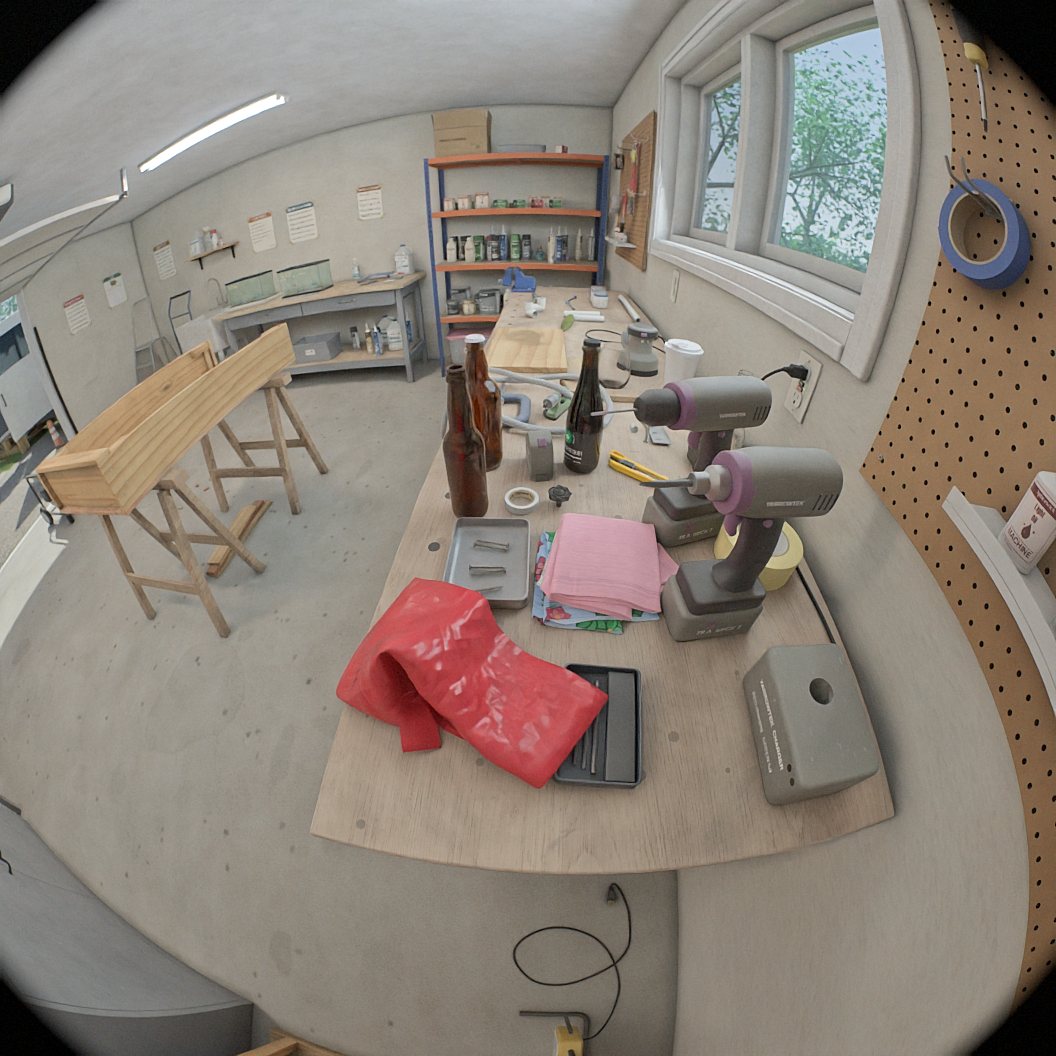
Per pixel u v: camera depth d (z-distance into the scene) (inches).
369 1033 19.51
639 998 23.86
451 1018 22.48
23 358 85.87
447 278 121.00
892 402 13.79
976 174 4.12
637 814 12.74
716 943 21.82
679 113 39.08
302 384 133.25
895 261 11.50
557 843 12.10
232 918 26.83
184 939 22.10
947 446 10.63
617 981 25.79
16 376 84.31
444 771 14.07
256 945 25.08
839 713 12.25
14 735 31.79
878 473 15.25
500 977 26.68
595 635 18.64
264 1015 17.76
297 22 18.47
